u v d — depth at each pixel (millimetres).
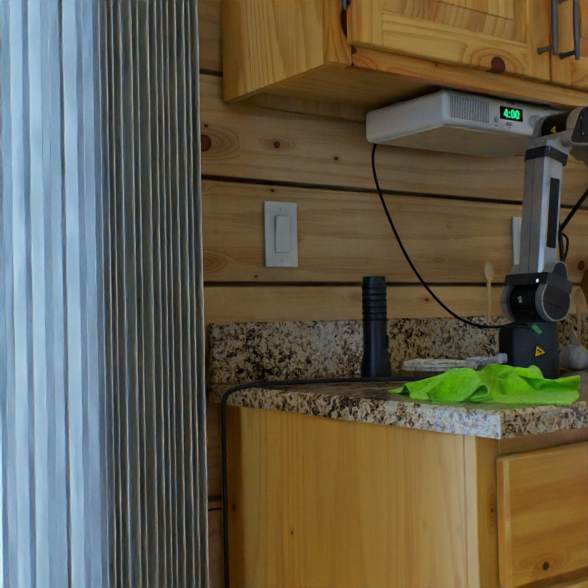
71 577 1241
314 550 1326
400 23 1375
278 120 1637
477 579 1070
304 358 1623
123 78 1353
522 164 2021
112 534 1293
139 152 1319
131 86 1318
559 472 1126
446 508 1110
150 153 1329
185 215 1370
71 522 1307
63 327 1244
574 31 1567
